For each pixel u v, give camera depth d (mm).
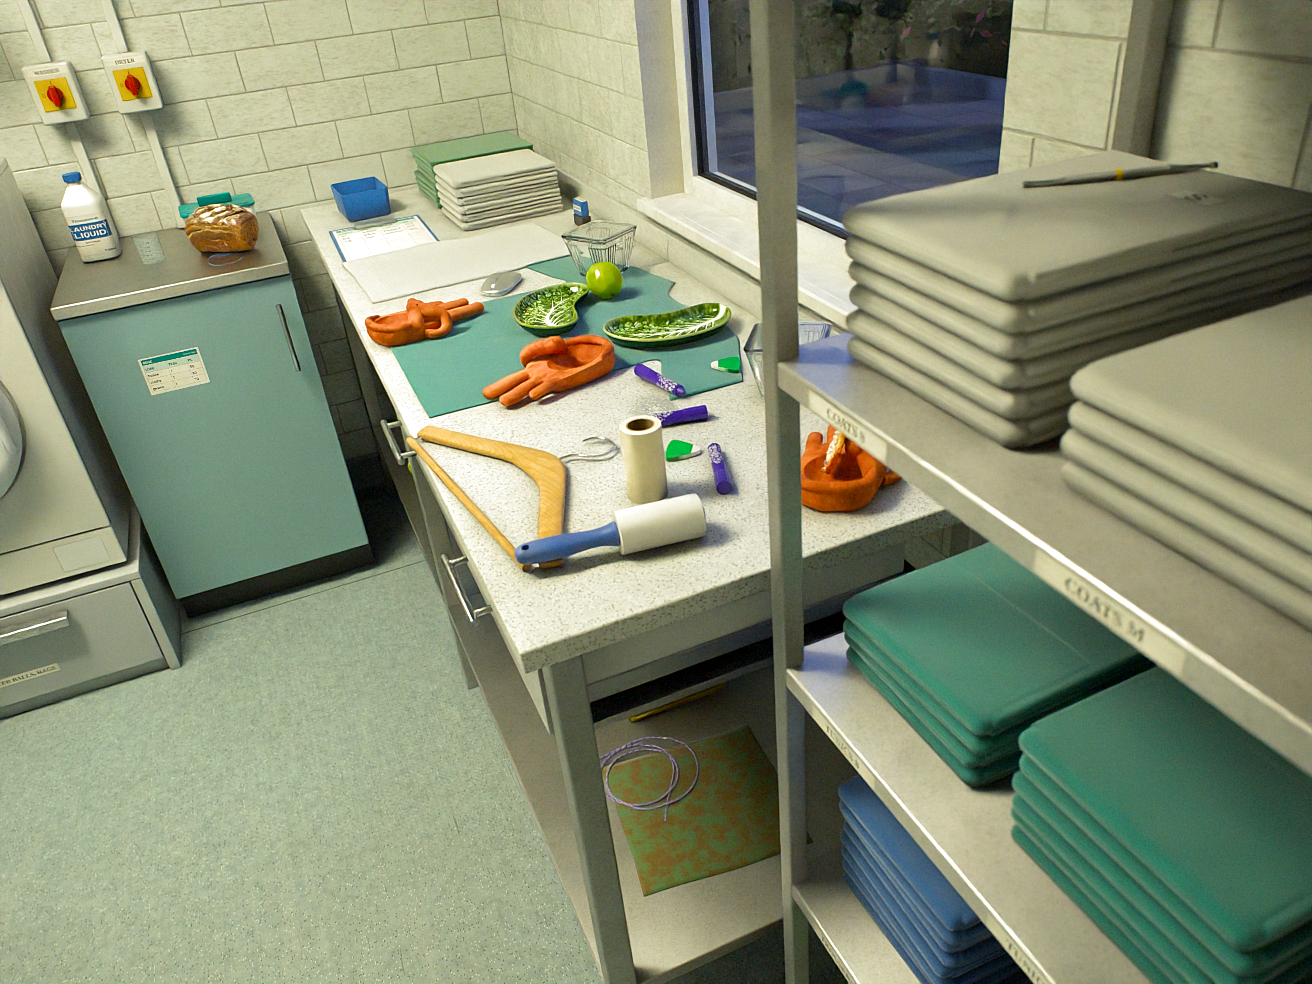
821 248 1653
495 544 1195
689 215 1948
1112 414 589
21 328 2030
